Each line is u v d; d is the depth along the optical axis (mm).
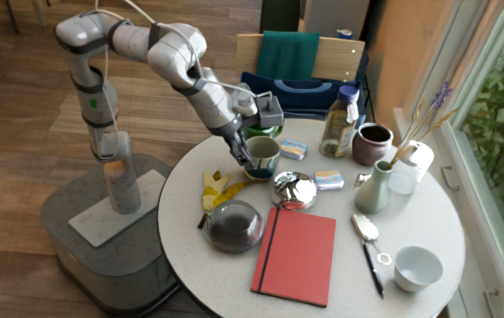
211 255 879
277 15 2602
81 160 2062
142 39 785
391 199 1021
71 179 1971
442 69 1421
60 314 1513
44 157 2062
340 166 1092
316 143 1150
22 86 2457
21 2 3203
